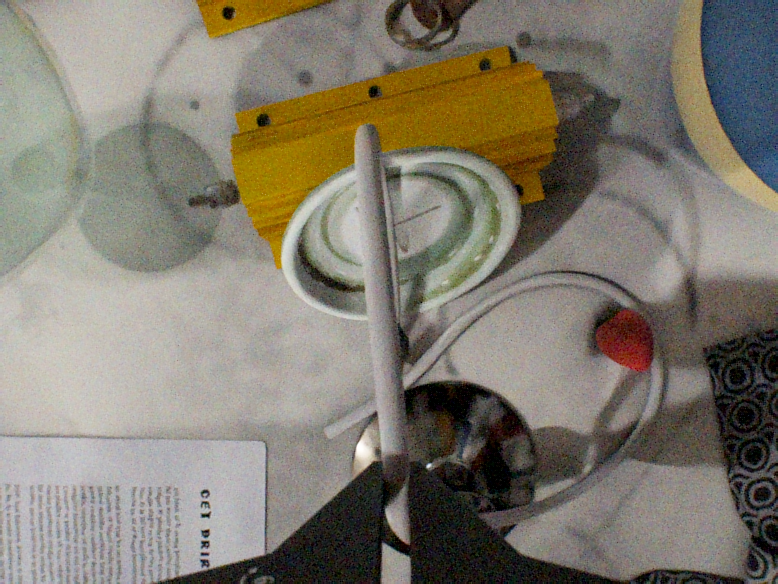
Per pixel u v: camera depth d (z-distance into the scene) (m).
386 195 0.187
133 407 0.253
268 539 0.260
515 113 0.214
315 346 0.256
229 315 0.253
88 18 0.242
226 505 0.257
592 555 0.269
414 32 0.250
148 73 0.245
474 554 0.085
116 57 0.244
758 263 0.265
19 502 0.252
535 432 0.264
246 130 0.244
